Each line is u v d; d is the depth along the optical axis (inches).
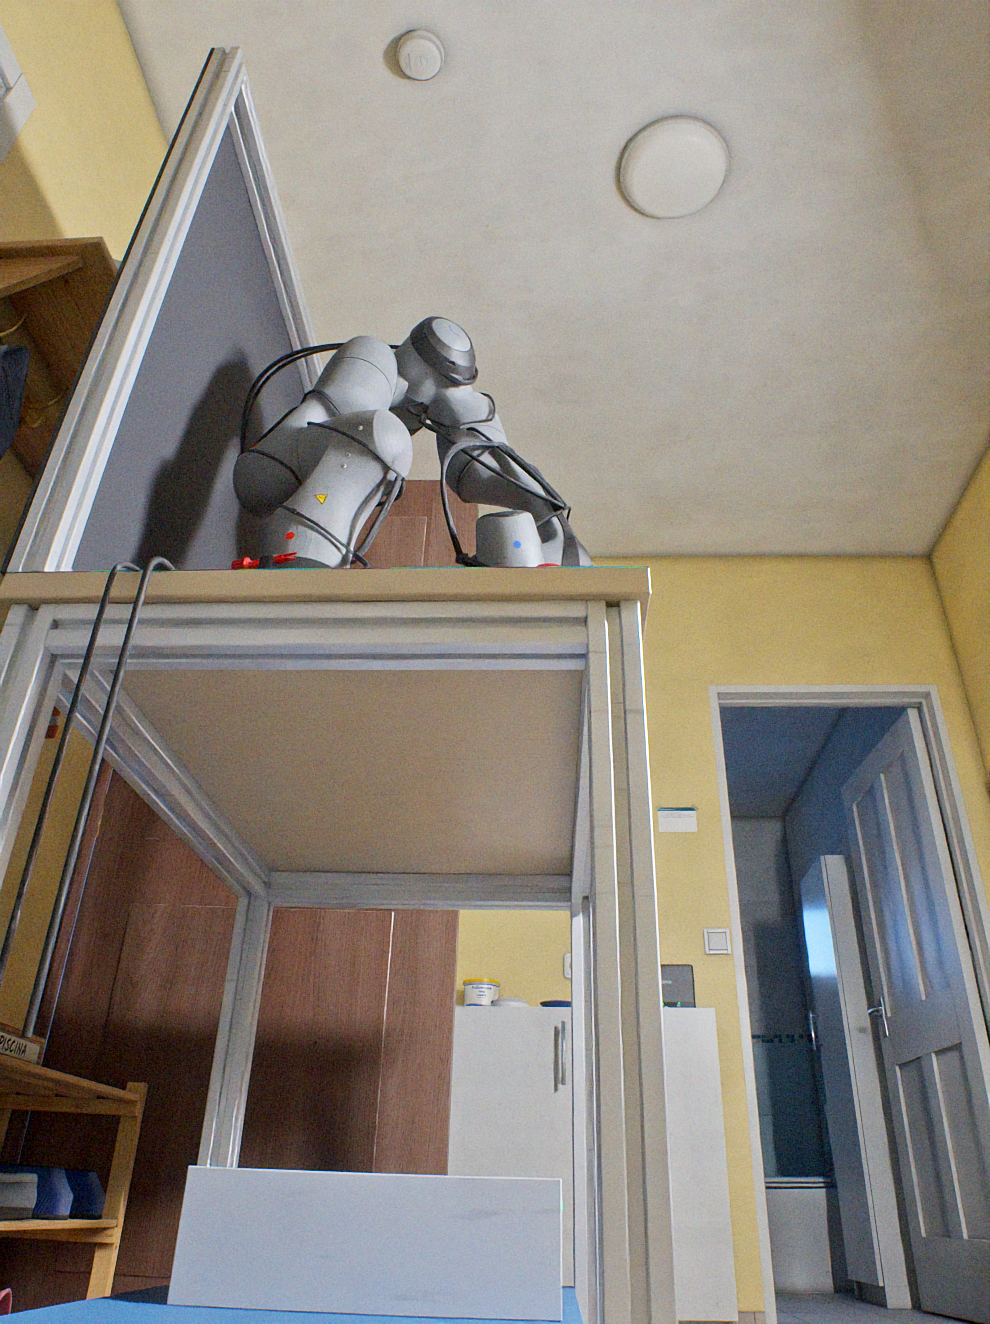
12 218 65.30
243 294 61.32
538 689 38.62
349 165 94.12
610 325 111.13
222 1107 53.03
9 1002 64.79
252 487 48.25
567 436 127.37
